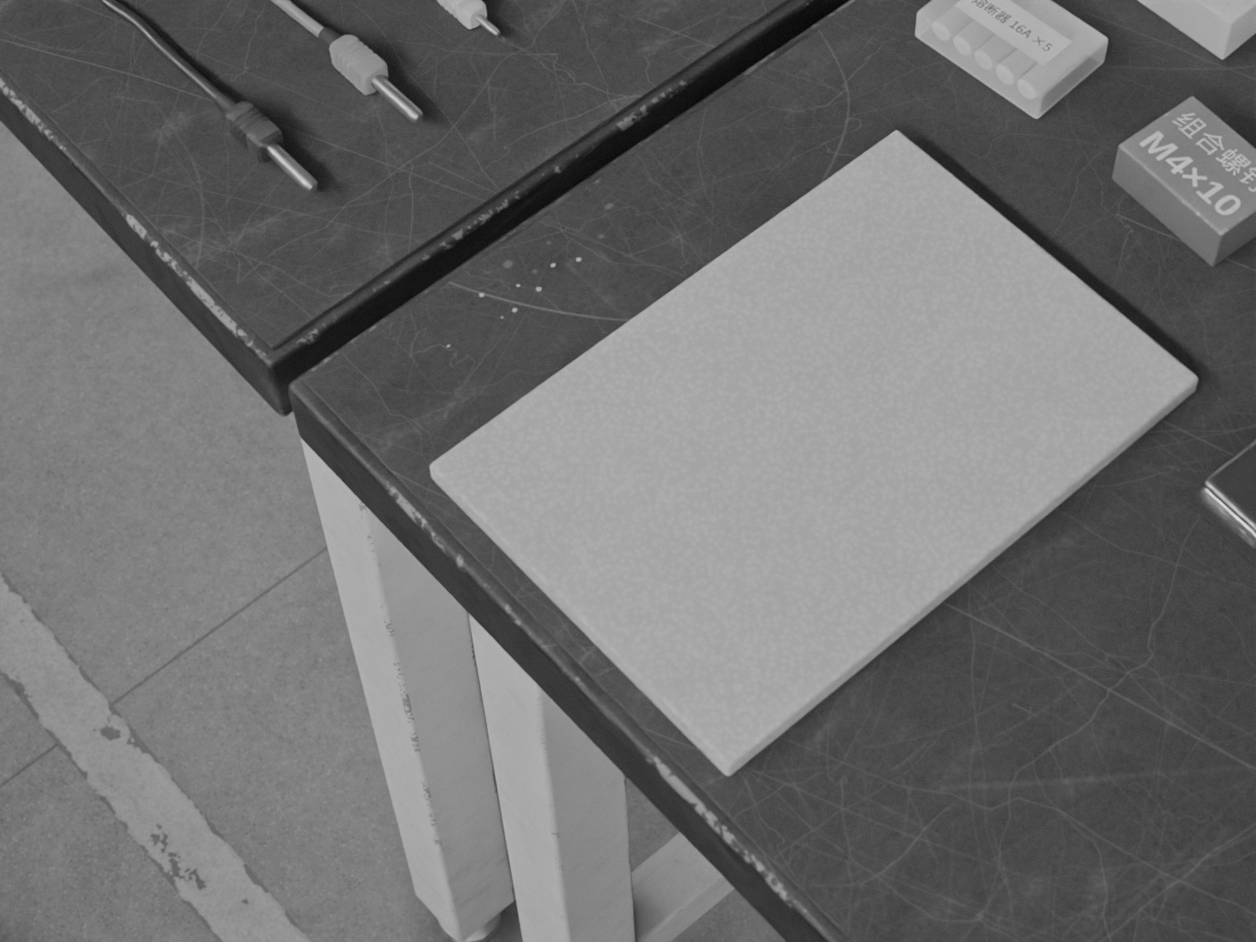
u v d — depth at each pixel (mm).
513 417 928
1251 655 875
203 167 1013
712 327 948
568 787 1201
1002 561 899
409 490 924
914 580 884
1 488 1864
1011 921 823
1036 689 870
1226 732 858
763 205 993
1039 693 869
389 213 996
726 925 1656
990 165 1001
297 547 1828
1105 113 1015
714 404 928
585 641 886
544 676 905
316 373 956
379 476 930
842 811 847
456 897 1555
